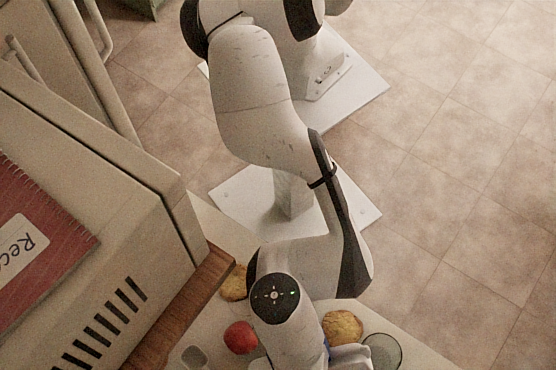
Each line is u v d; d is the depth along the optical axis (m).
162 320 0.822
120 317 0.693
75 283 0.578
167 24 2.619
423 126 2.378
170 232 0.687
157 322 0.821
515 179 2.273
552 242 2.165
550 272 2.119
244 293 1.200
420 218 2.214
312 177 0.862
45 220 0.597
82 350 0.652
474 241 2.173
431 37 2.562
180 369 1.152
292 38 0.904
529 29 2.570
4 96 0.671
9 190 0.612
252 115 0.829
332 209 0.873
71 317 0.588
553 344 2.014
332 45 1.453
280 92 0.843
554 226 2.191
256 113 0.829
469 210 2.224
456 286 2.104
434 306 2.076
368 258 0.896
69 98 1.447
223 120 0.849
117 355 0.751
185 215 0.698
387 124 2.385
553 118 2.383
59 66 1.359
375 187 2.271
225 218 1.282
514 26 2.578
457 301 2.082
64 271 0.574
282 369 0.897
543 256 2.144
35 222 0.596
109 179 0.625
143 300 0.726
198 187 2.285
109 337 0.698
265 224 2.201
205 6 0.897
